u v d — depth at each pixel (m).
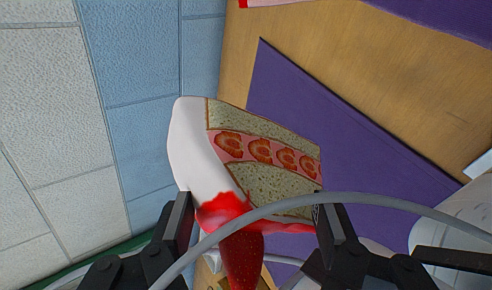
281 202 0.111
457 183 0.400
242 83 0.754
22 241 0.851
